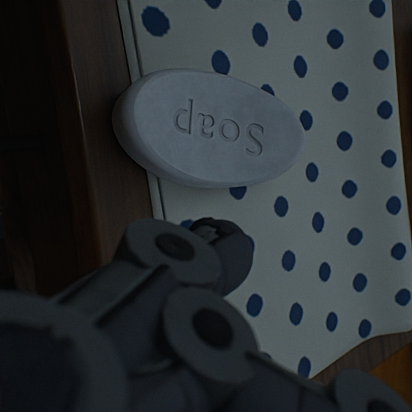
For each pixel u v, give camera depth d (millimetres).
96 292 55
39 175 265
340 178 285
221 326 56
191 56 208
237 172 187
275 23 248
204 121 179
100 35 179
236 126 188
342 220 287
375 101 288
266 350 238
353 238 292
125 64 186
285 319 250
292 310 254
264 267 239
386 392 63
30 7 228
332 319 279
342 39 281
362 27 283
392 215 298
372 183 293
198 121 178
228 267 79
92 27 177
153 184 193
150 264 61
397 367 1899
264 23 242
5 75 289
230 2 225
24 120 272
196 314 55
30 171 279
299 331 257
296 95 260
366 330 302
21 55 254
